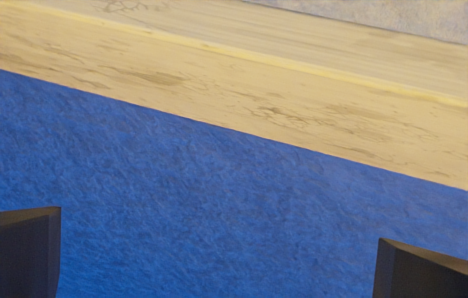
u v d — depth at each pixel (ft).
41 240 0.549
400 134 2.718
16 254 0.508
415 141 2.717
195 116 3.203
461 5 4.467
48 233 0.561
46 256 0.561
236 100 2.966
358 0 4.615
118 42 2.955
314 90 2.702
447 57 2.494
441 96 2.473
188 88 3.035
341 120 2.793
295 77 2.682
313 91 2.709
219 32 2.746
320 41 2.631
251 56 2.695
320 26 2.644
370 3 4.604
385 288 0.590
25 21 3.104
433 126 2.600
